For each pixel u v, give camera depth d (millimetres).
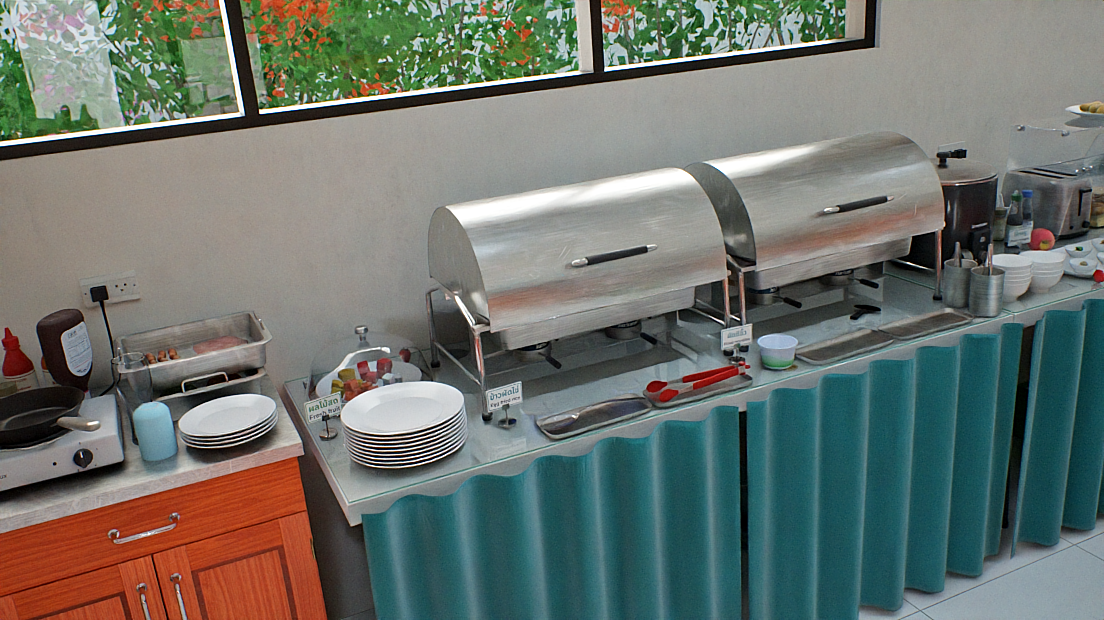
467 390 2305
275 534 1937
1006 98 3257
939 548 2535
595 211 2177
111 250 2189
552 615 2113
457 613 1932
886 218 2447
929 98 3110
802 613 2384
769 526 2320
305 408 2067
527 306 2070
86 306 2191
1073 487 2779
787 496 2290
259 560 1945
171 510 1831
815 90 2907
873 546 2490
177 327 2226
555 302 2097
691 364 2350
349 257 2432
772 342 2322
